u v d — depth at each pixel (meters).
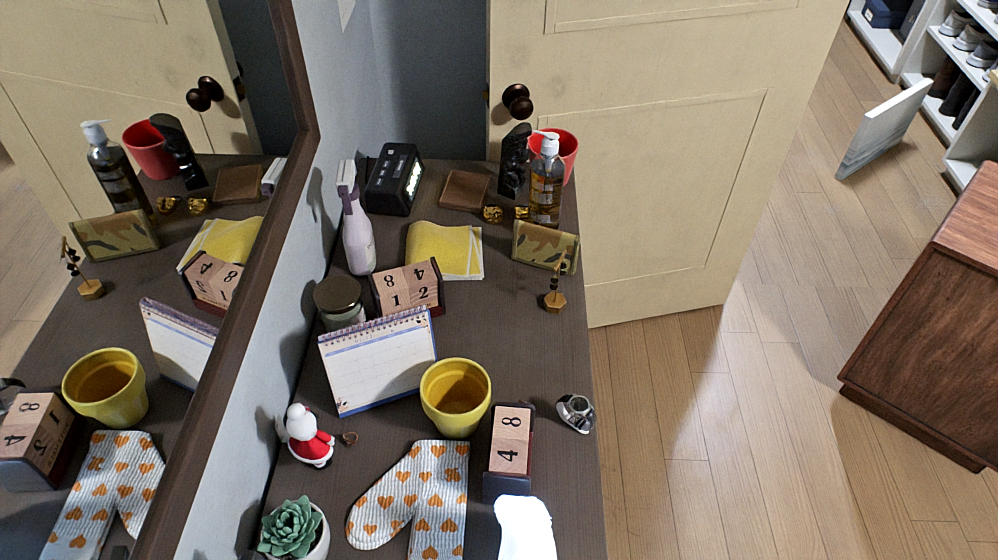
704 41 1.483
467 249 1.269
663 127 1.636
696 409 1.993
